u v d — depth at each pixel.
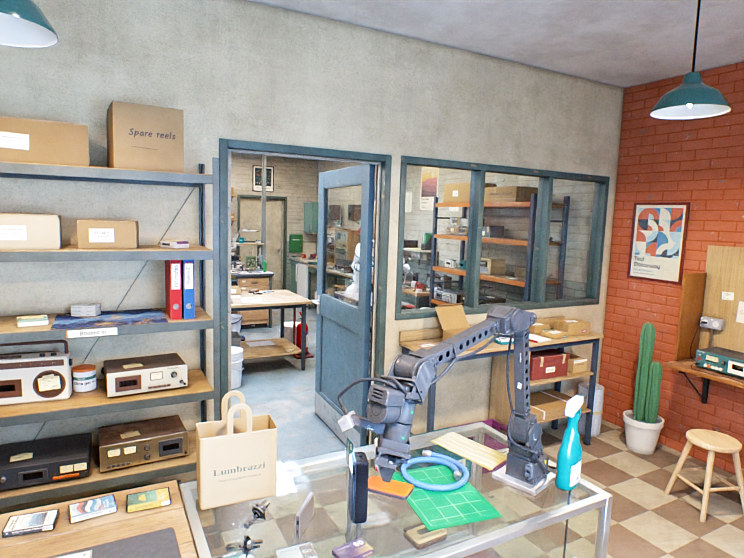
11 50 2.267
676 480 3.443
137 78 2.521
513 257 5.438
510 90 3.651
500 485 3.319
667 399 3.969
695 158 3.729
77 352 2.540
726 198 3.545
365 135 3.151
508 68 3.619
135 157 2.245
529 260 4.562
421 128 3.336
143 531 1.234
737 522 2.961
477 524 2.031
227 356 2.894
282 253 10.210
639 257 4.139
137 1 2.479
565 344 3.696
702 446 3.002
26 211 2.368
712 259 3.620
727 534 2.841
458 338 1.205
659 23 2.840
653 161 4.016
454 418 3.771
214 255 2.420
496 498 3.160
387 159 3.231
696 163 3.720
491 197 5.096
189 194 2.704
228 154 2.818
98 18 2.411
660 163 3.966
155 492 1.381
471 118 3.517
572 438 1.486
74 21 2.366
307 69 2.926
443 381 3.679
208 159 2.728
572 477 1.481
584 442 3.978
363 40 3.068
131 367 2.410
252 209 9.839
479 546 1.243
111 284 2.577
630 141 4.186
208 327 2.447
